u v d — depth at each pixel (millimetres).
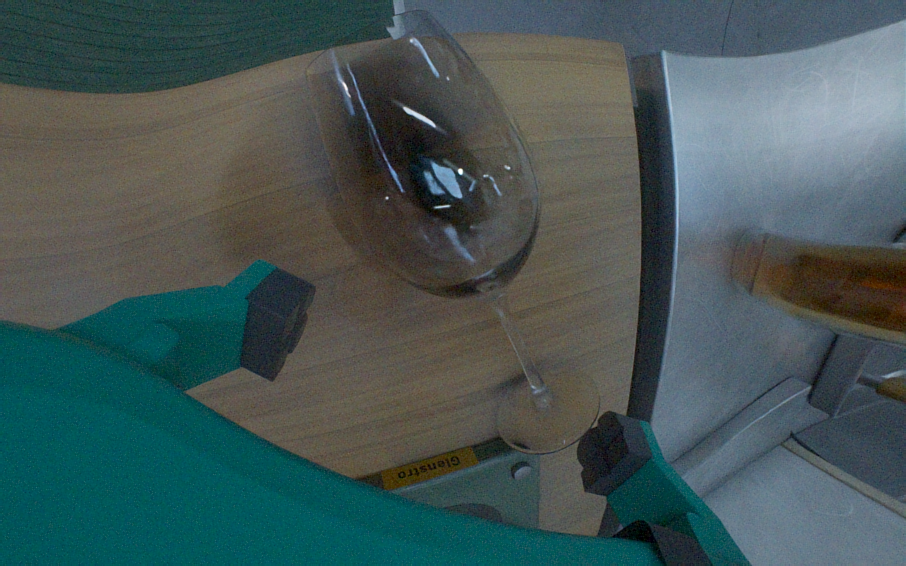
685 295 292
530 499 286
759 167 280
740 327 351
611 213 239
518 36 182
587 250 243
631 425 86
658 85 228
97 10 660
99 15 662
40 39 658
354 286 205
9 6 643
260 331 66
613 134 220
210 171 160
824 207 339
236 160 163
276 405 214
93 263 152
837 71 267
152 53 696
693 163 249
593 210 234
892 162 342
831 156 309
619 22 1020
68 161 136
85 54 673
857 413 609
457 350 238
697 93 230
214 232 171
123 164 142
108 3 661
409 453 256
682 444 393
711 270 296
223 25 718
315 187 181
